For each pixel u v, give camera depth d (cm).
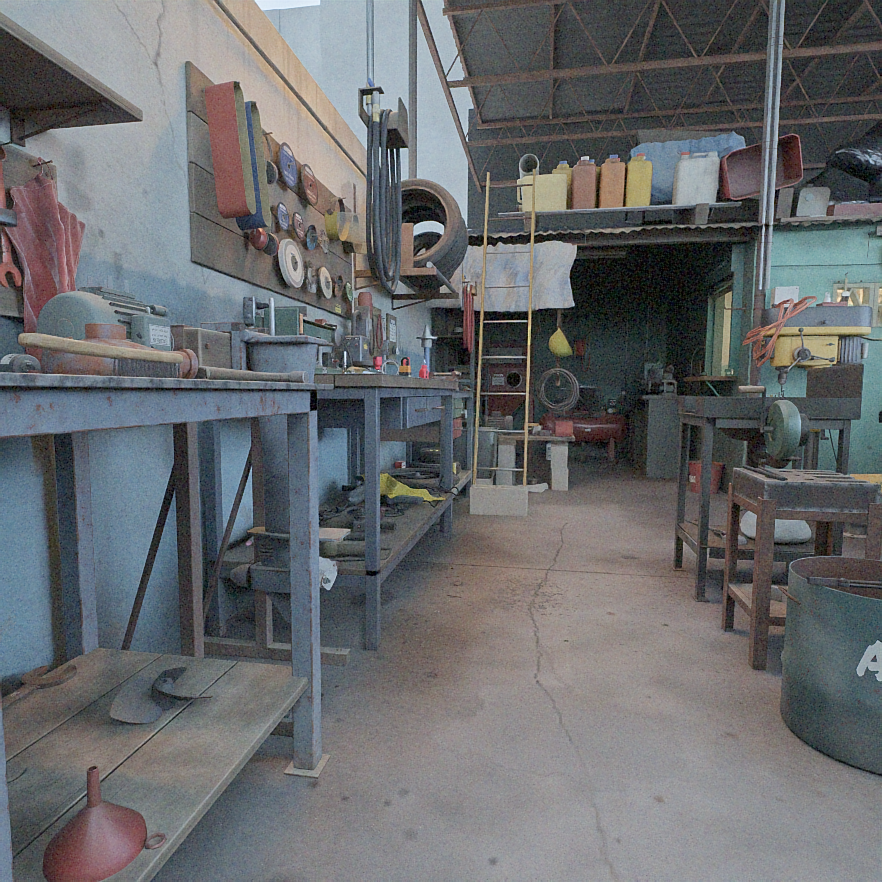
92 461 151.3
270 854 107.4
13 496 128.9
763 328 388.2
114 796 90.2
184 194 186.6
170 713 113.6
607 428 730.8
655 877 102.8
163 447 179.3
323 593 246.1
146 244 169.6
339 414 228.7
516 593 247.6
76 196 144.2
